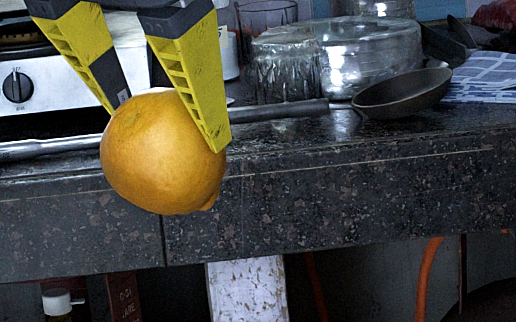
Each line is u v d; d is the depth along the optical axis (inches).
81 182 57.46
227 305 60.18
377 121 61.18
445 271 87.45
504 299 68.16
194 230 58.33
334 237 58.86
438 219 58.99
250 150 58.34
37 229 57.83
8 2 71.46
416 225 58.99
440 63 70.43
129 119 29.71
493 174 58.66
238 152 58.26
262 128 61.86
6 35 67.99
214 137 29.16
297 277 86.84
